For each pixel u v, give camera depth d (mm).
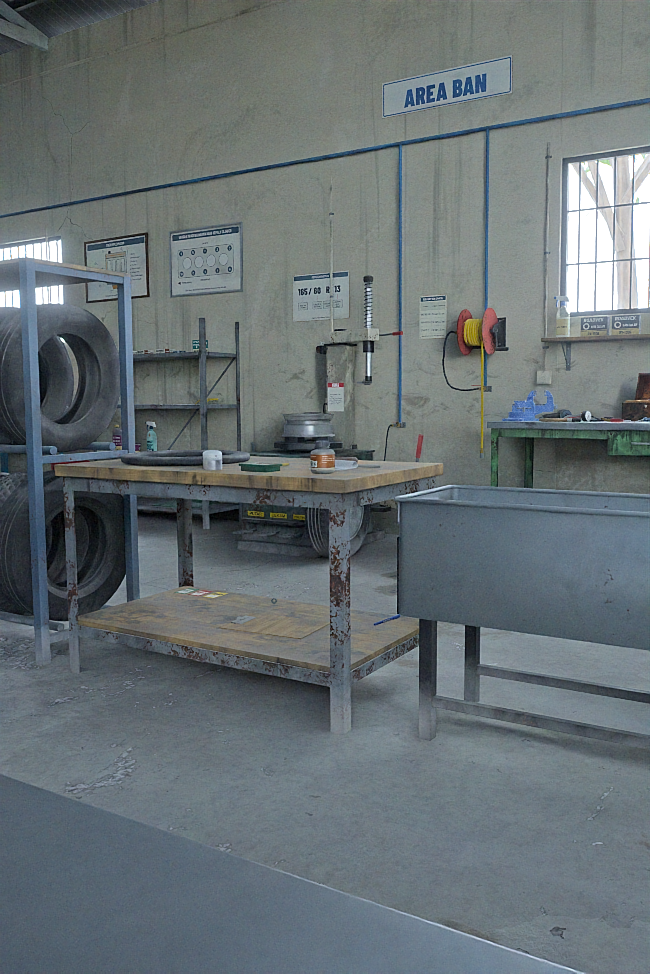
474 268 5702
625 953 1499
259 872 243
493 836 1912
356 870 1777
